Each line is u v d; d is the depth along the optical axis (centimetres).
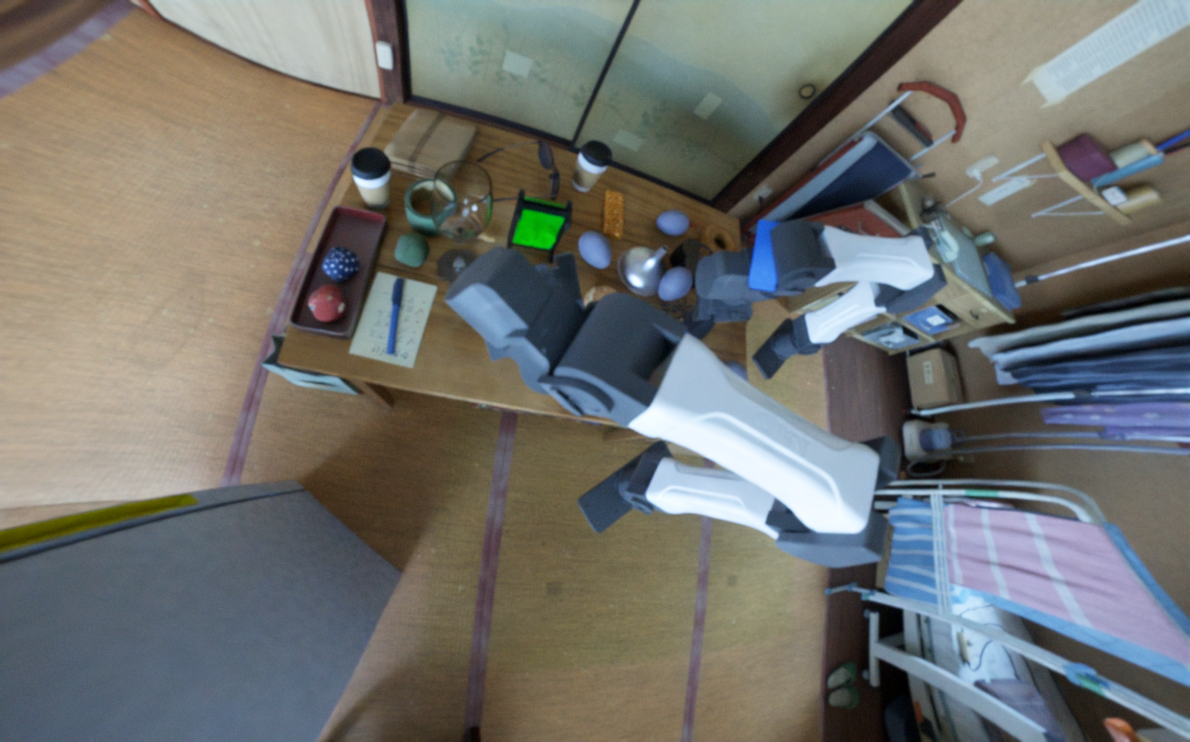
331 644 48.7
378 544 102.1
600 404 22.8
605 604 122.7
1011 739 122.0
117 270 90.7
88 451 80.2
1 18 100.2
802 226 40.1
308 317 50.7
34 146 93.2
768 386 177.1
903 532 164.1
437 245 61.9
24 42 99.7
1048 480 166.6
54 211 90.3
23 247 86.8
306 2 102.0
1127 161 119.3
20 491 76.4
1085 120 115.0
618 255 75.6
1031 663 151.8
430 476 113.4
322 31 109.4
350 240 55.9
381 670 91.6
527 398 61.3
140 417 84.6
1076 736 146.5
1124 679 148.6
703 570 139.8
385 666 92.4
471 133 66.2
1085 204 145.2
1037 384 162.3
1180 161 130.2
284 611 47.0
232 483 89.4
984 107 111.1
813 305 189.7
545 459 128.8
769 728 131.5
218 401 92.9
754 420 22.7
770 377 81.7
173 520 45.3
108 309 87.9
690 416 22.0
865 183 133.1
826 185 141.5
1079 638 97.0
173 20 113.5
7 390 79.6
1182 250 153.8
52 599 32.6
